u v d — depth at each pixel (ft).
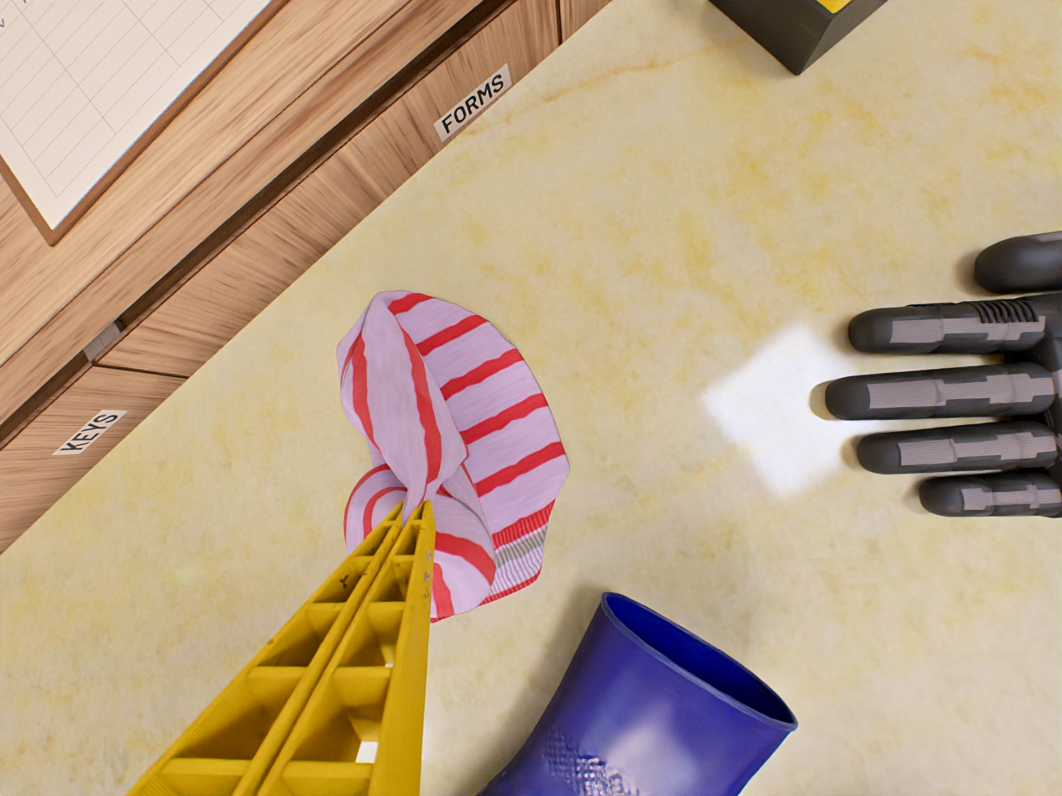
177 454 0.762
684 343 0.651
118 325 1.027
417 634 0.297
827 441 0.610
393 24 0.745
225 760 0.202
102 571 0.764
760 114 0.664
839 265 0.628
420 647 0.301
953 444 0.542
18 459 1.041
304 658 0.295
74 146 0.788
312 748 0.221
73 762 0.741
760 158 0.658
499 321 0.696
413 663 0.275
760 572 0.608
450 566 0.446
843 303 0.623
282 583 0.712
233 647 0.715
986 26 0.626
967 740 0.553
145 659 0.737
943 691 0.562
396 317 0.703
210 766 0.199
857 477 0.601
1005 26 0.622
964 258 0.604
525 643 0.647
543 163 0.708
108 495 0.776
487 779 0.638
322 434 0.724
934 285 0.607
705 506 0.627
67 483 1.233
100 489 0.780
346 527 0.565
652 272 0.667
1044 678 0.546
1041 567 0.558
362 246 0.743
